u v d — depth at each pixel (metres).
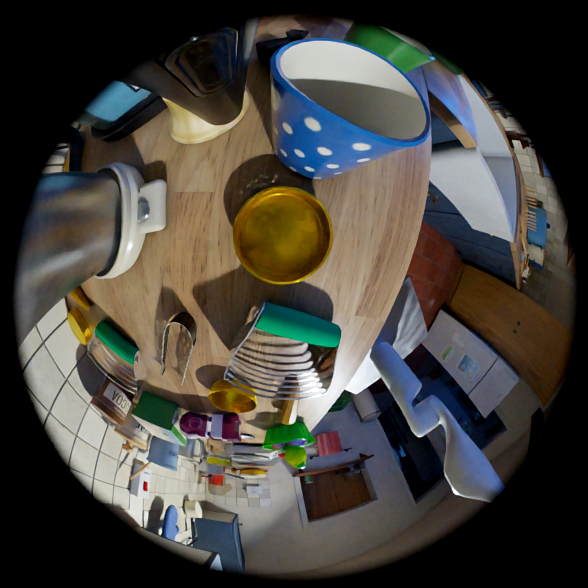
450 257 1.252
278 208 0.123
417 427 0.233
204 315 0.157
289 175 0.112
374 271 0.164
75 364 0.094
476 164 0.114
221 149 0.091
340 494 0.783
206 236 0.124
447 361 1.258
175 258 0.126
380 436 1.398
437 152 0.193
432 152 0.208
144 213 0.083
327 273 0.157
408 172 0.115
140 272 0.122
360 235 0.144
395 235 0.148
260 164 0.104
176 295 0.142
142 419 0.154
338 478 0.981
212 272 0.139
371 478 0.864
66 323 0.086
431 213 0.683
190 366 0.188
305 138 0.052
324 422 1.596
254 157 0.100
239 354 0.188
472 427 1.059
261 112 0.078
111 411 0.124
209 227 0.121
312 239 0.139
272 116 0.051
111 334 0.128
